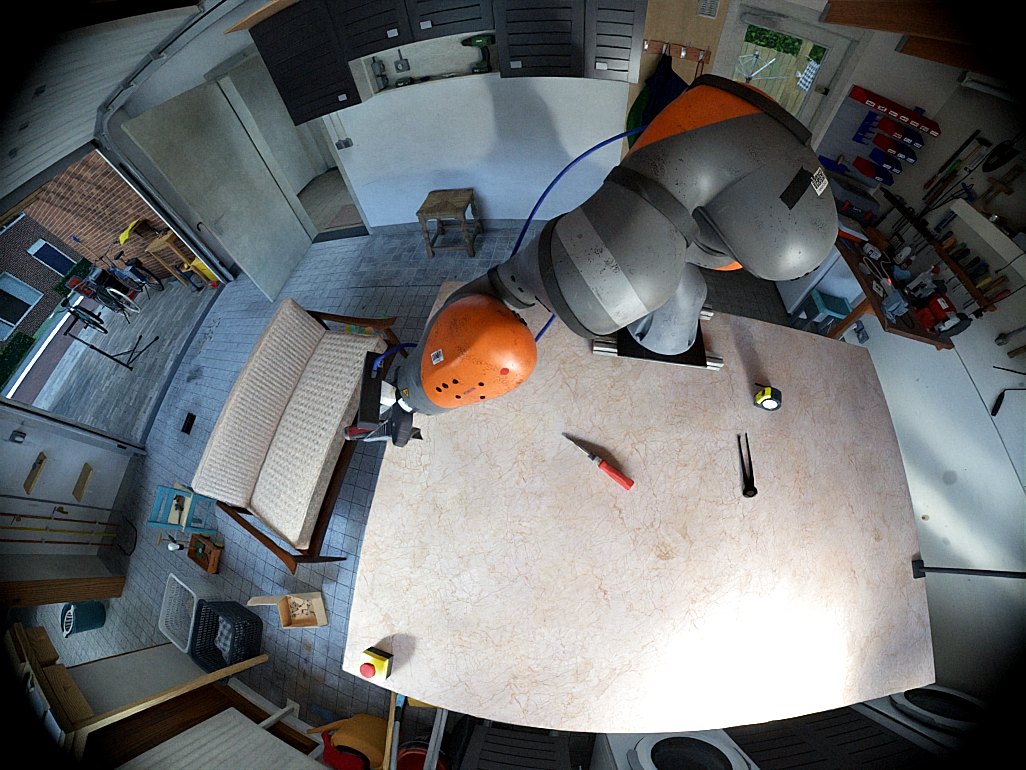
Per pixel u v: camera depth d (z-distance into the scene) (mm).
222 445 1115
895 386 1231
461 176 2167
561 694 502
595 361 904
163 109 907
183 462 1787
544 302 325
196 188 1360
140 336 2741
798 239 185
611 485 743
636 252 244
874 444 664
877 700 572
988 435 609
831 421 732
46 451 977
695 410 810
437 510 744
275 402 1415
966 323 666
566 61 1066
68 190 1575
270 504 1221
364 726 906
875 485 603
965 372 747
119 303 2744
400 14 853
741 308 2075
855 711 600
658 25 946
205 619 1055
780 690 406
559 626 591
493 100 1563
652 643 542
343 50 988
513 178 2146
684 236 243
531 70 1138
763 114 154
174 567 1358
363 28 896
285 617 1237
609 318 289
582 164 1944
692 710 433
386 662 522
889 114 743
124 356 2655
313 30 856
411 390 410
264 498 1243
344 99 1249
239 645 1011
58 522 994
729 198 211
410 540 710
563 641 572
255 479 1293
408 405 433
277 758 614
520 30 940
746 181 187
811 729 602
